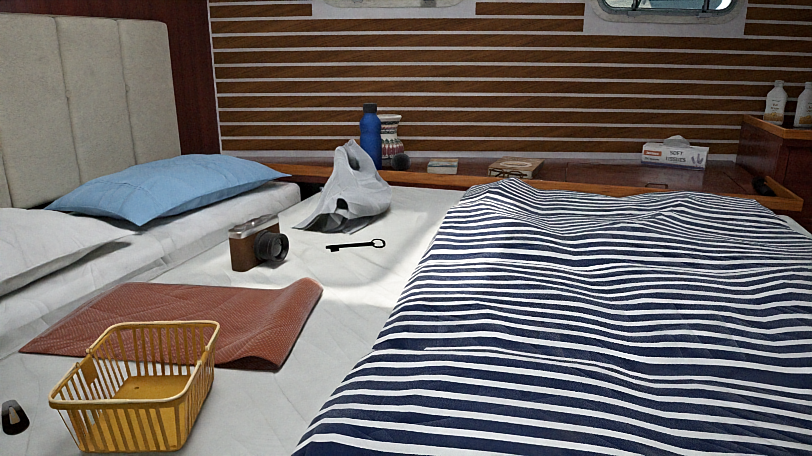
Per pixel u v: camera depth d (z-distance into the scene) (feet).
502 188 4.570
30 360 2.410
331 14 6.783
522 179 5.437
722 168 6.568
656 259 3.186
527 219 3.826
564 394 1.963
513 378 2.065
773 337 2.328
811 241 3.436
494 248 3.408
